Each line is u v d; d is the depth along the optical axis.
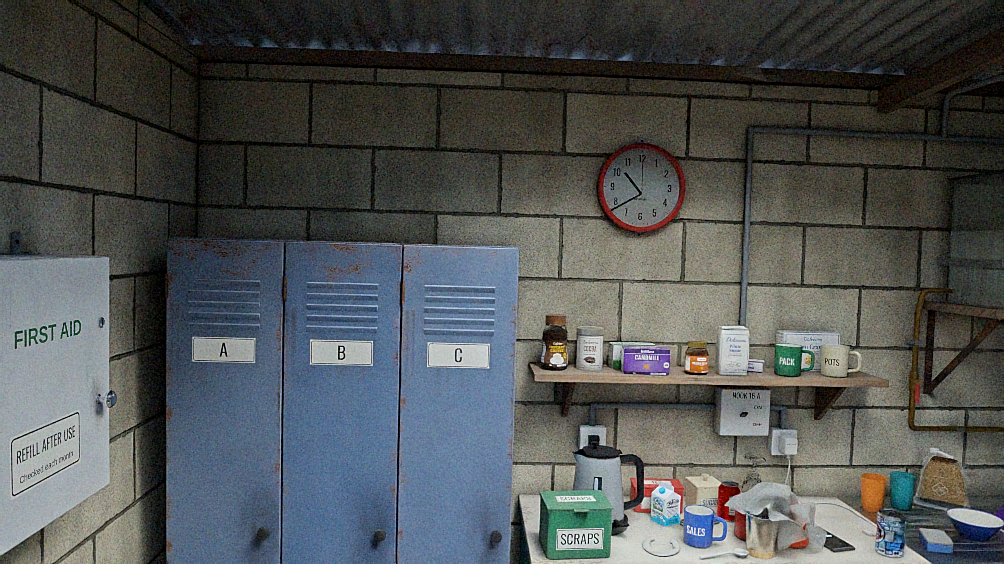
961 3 1.755
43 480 1.153
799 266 2.259
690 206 2.235
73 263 1.232
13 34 1.268
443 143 2.192
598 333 2.115
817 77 2.235
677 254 2.240
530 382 2.236
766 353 2.267
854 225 2.261
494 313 1.794
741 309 2.238
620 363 2.151
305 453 1.789
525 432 2.243
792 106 2.236
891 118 2.252
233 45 2.170
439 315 1.789
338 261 1.772
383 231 2.195
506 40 2.111
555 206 2.216
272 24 2.017
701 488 2.114
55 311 1.181
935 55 2.104
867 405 2.290
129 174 1.732
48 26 1.374
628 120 2.214
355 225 2.191
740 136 2.232
